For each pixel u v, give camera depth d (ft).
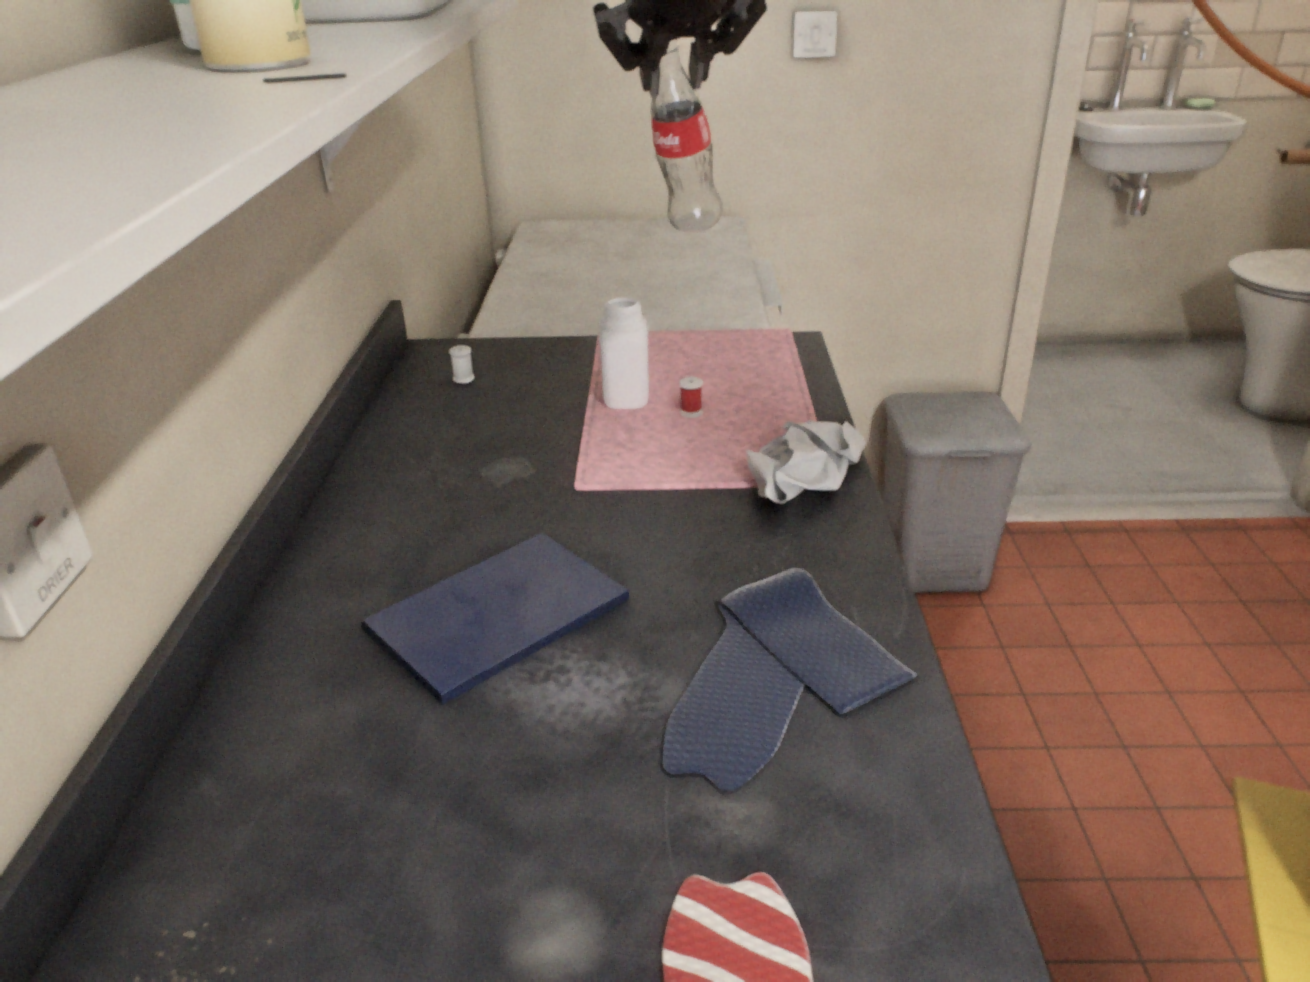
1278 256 9.804
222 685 2.649
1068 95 6.673
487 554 3.149
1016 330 7.545
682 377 4.233
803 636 2.719
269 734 2.488
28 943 1.913
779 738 2.420
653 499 3.410
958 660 7.036
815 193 7.083
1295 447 9.536
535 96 6.766
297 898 2.073
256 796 2.315
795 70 6.662
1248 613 7.398
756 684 2.578
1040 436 9.860
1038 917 5.264
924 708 2.507
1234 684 6.749
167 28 2.607
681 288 5.709
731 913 2.004
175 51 2.340
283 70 2.012
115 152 1.366
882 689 2.543
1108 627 7.303
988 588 7.748
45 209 1.111
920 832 2.178
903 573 3.004
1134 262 11.401
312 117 1.585
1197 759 6.182
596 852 2.155
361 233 4.214
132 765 2.291
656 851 2.153
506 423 3.934
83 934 2.012
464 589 2.931
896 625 2.793
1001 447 6.952
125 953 1.973
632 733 2.459
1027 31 6.520
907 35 6.542
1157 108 10.402
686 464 3.585
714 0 2.281
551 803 2.275
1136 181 10.929
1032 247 7.213
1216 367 11.149
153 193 1.160
